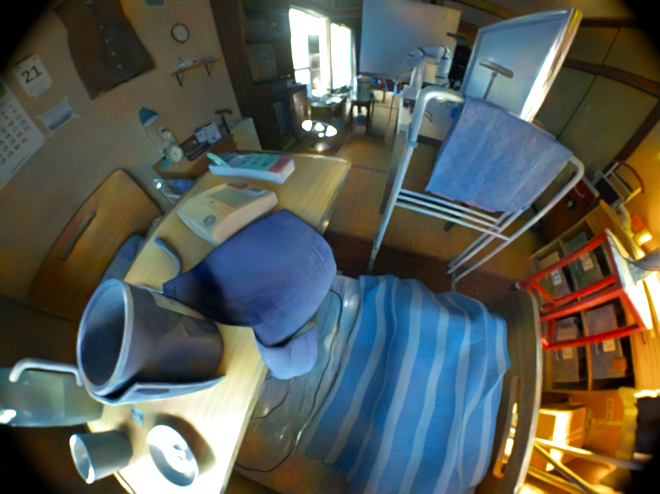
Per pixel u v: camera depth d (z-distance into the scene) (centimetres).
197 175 75.9
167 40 38.7
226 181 36.3
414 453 22.7
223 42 67.8
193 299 21.0
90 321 6.9
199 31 50.8
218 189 27.1
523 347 31.4
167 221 30.2
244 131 112.2
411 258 109.7
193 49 56.8
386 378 38.4
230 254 22.7
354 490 19.1
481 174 39.3
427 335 37.6
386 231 121.3
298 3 99.1
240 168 34.2
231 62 82.8
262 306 20.4
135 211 67.2
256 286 22.4
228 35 63.5
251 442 31.7
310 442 32.6
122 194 56.6
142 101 49.0
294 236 26.0
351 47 296.6
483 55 64.0
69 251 32.1
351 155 176.4
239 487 22.3
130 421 9.3
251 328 19.8
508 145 29.6
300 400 40.7
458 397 27.4
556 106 85.3
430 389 31.1
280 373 18.2
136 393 5.5
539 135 23.0
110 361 7.3
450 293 59.4
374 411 34.0
